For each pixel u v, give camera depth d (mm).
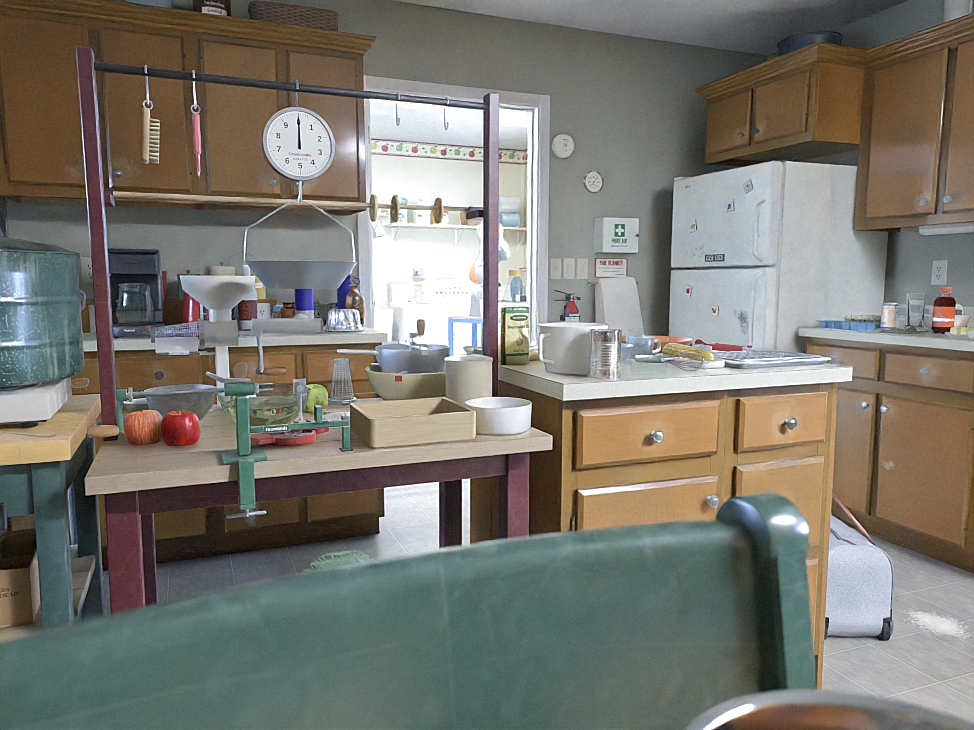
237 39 3041
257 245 3449
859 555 2287
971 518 2776
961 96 3037
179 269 3334
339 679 379
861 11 3726
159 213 3277
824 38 3629
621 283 4136
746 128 3760
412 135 6872
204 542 3014
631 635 443
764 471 1864
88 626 332
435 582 407
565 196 4030
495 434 1591
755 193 3454
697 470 1808
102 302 1507
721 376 1753
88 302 2991
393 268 7219
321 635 377
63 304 1422
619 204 4165
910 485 2978
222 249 3393
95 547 1760
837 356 3277
